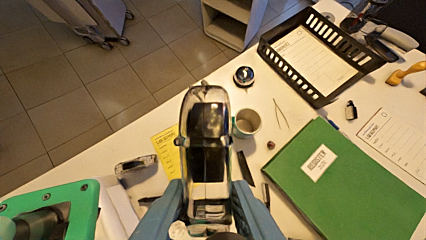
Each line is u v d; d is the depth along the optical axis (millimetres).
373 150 439
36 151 1144
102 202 302
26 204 113
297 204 352
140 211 376
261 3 1177
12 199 114
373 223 349
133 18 1608
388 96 498
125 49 1474
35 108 1252
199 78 1388
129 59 1437
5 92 1290
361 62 542
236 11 1237
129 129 444
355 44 495
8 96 1280
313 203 355
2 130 1190
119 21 1403
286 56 534
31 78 1338
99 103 1279
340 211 353
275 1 1743
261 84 507
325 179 375
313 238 366
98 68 1393
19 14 1554
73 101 1279
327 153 398
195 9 1680
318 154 396
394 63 540
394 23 729
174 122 454
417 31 667
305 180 372
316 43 555
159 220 51
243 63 535
